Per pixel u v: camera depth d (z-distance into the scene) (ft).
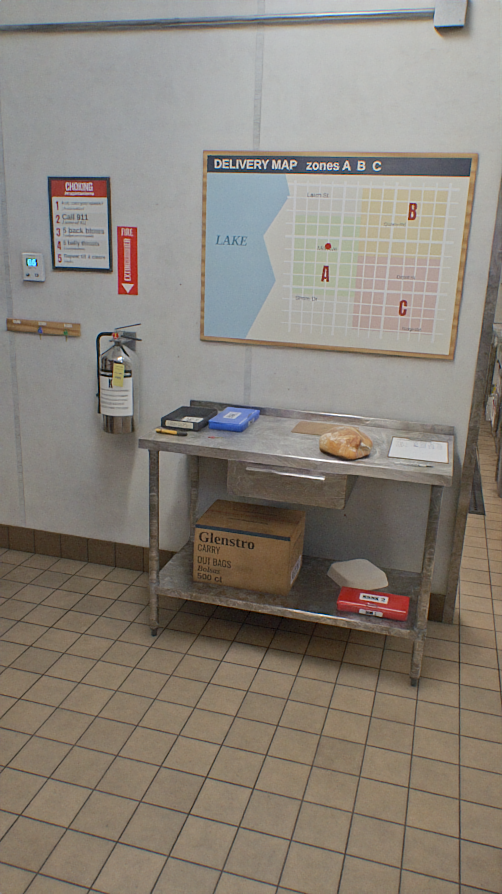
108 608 10.628
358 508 10.525
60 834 6.599
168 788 7.205
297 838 6.666
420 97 8.821
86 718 8.195
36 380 11.422
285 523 9.717
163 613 10.553
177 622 10.322
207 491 11.131
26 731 7.940
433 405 9.813
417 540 10.412
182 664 9.310
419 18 8.591
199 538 9.644
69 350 11.112
